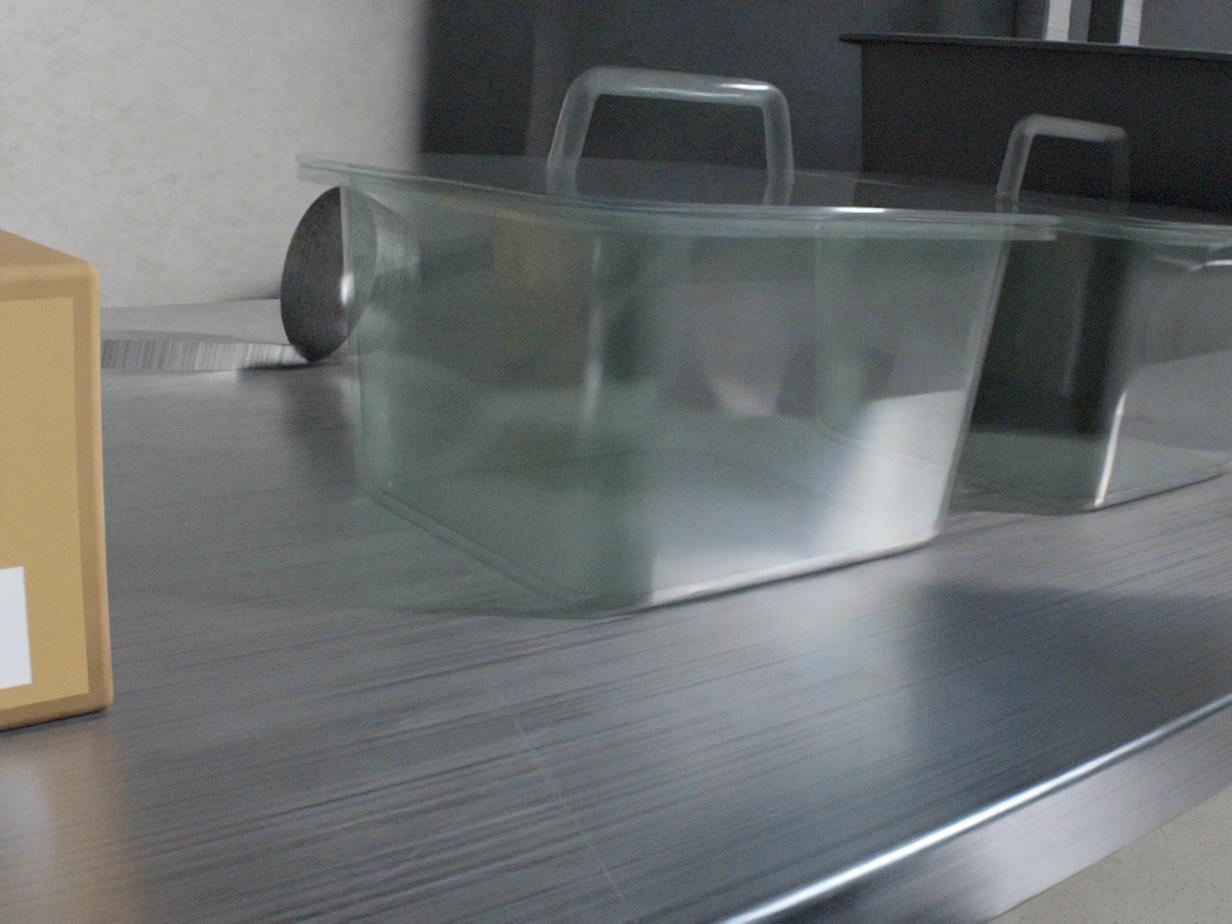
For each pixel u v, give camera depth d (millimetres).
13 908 188
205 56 725
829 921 218
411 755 249
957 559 385
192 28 715
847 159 1054
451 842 220
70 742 240
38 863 200
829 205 305
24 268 222
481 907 202
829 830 232
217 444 446
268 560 343
